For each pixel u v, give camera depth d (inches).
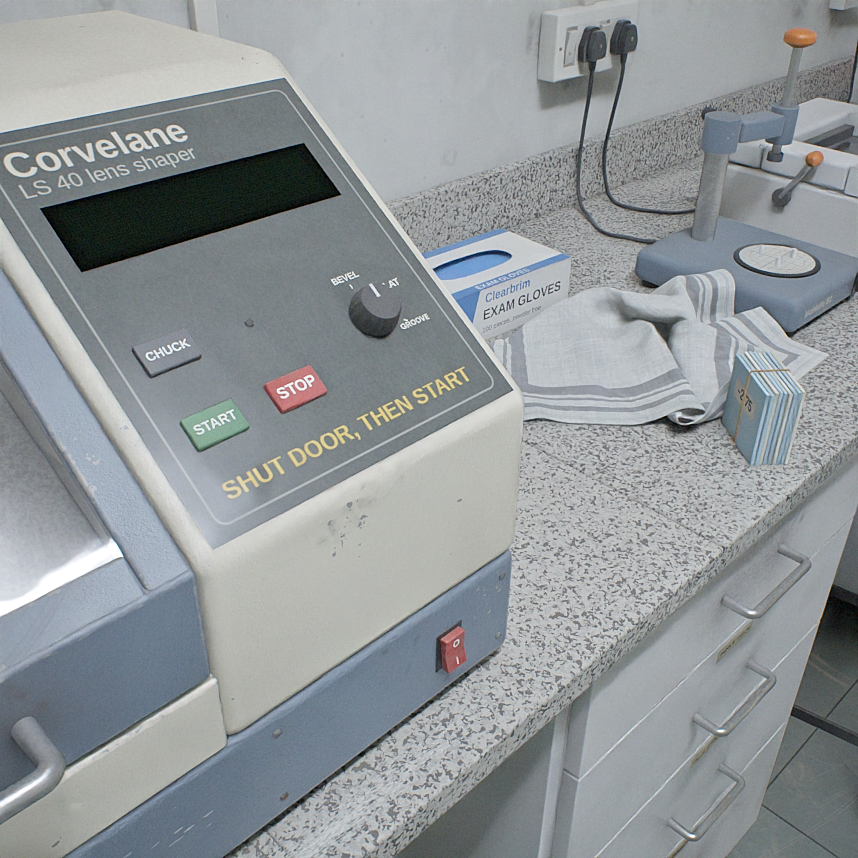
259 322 20.17
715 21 62.95
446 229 50.99
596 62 52.54
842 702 70.44
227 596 17.85
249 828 21.41
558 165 55.70
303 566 19.08
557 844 35.36
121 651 16.52
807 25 72.02
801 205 50.88
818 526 41.66
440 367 21.68
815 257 46.64
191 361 18.98
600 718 31.92
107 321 18.66
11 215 18.87
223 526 17.67
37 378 17.54
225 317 19.86
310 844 22.18
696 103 65.30
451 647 24.13
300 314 20.72
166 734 18.17
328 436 19.55
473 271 44.24
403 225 48.55
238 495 18.09
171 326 19.21
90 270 19.03
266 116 23.10
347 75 43.37
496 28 48.89
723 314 44.81
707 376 40.11
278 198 21.99
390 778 23.72
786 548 38.53
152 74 22.29
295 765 21.71
